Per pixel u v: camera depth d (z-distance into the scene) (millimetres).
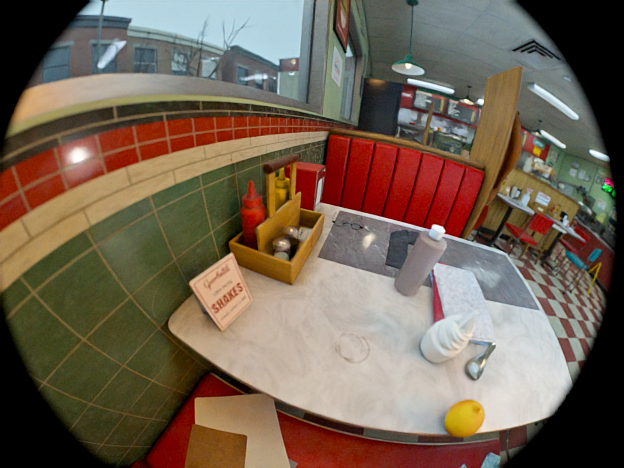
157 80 167
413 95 3850
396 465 197
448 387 193
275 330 304
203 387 372
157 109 185
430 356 235
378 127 2481
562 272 1282
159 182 232
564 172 2212
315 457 243
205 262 380
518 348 207
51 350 70
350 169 1081
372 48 2173
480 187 826
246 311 333
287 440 281
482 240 2024
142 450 151
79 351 112
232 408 338
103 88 106
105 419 108
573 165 1793
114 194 167
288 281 396
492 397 147
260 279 408
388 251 522
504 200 1484
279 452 250
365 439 281
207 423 286
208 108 269
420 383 211
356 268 459
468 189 842
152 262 248
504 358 202
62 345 89
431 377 216
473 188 826
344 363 256
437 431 134
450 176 863
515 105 456
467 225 926
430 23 1047
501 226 1753
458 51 1361
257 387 214
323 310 349
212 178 341
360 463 220
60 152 85
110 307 174
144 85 154
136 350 214
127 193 185
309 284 407
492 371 190
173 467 149
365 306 359
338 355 268
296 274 412
